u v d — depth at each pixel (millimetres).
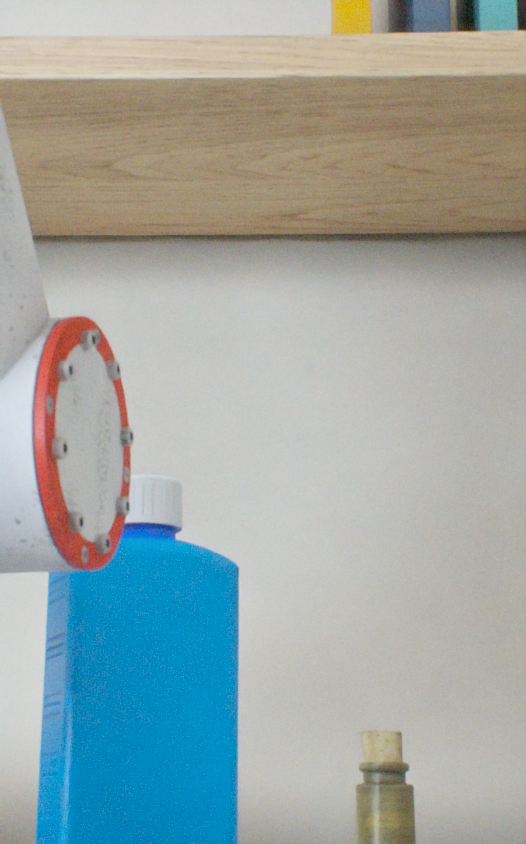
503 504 1027
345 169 959
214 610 605
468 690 991
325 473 1035
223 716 595
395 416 1046
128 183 980
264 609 1008
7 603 1012
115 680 578
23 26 1137
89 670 575
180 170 960
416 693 991
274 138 914
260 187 987
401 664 996
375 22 1134
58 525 394
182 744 584
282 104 870
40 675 998
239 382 1054
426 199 1008
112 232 1064
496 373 1054
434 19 901
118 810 566
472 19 950
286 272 1078
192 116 885
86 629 578
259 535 1023
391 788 789
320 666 997
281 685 994
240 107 874
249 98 863
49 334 406
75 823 558
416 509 1026
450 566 1015
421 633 1002
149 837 569
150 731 580
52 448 391
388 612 1006
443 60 840
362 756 980
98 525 427
